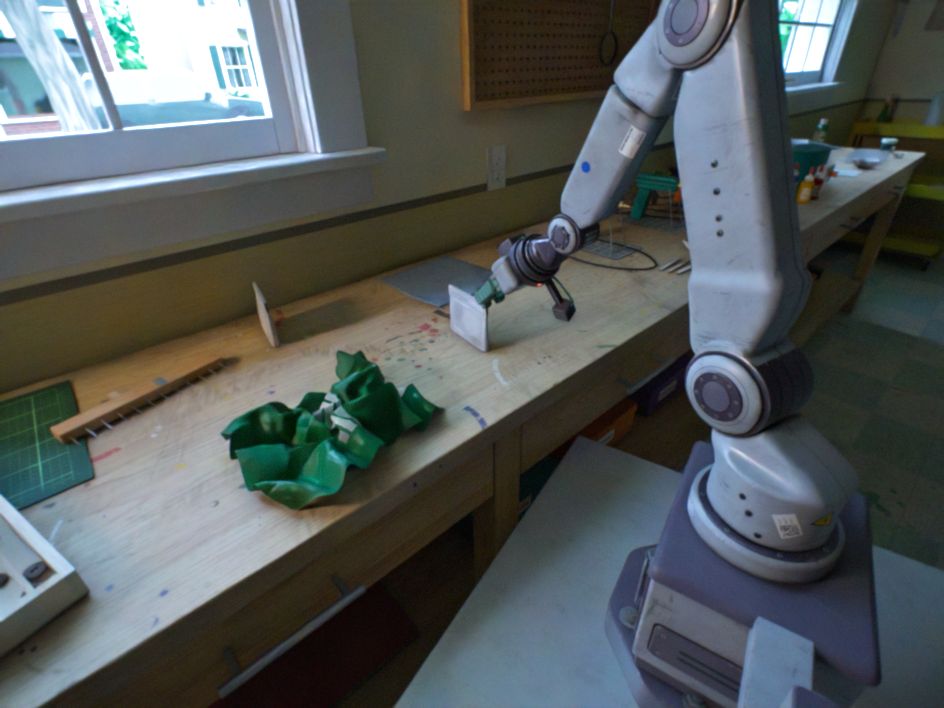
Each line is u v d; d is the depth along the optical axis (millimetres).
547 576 643
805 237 1393
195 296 920
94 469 607
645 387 1635
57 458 623
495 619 595
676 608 424
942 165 3241
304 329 923
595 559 663
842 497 370
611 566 652
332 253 1080
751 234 358
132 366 824
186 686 494
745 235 362
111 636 423
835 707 248
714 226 382
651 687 485
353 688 958
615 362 847
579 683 530
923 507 1543
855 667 345
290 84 927
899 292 2936
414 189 1164
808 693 254
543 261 600
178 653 472
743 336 383
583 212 521
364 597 1118
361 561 610
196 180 797
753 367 378
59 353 809
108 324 841
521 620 593
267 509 541
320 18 873
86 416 670
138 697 460
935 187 2973
